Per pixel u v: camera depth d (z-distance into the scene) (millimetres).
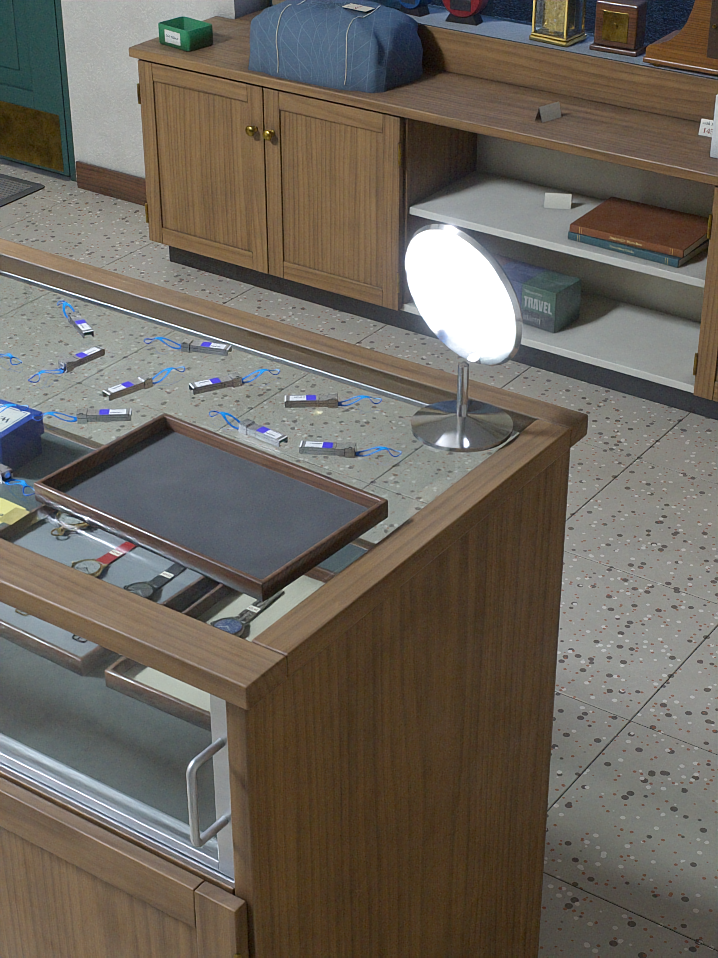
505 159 4238
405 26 4052
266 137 4178
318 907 1779
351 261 4226
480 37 4065
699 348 3768
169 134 4394
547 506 1959
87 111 4981
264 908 1687
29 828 1806
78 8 4839
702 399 3887
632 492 3622
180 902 1705
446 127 4128
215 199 4395
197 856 1705
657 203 4051
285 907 1721
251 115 4211
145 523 1744
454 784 1967
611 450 3774
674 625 3215
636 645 3162
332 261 4260
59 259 2326
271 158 4230
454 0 4117
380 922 1910
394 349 4198
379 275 4195
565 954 2516
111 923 1800
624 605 3271
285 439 1892
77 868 1794
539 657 2062
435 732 1888
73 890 1816
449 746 1927
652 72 3854
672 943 2534
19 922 1904
